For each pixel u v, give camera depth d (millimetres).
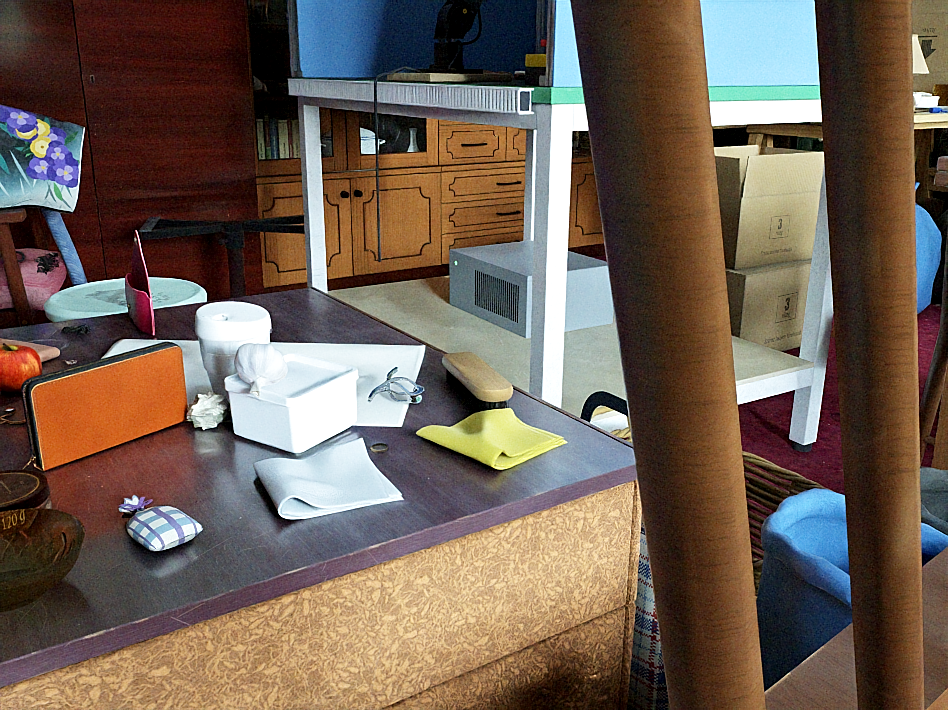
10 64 2652
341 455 970
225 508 879
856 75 156
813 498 1046
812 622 916
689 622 271
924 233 3267
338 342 1409
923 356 2914
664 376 232
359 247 3611
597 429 1075
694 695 285
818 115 1875
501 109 1581
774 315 2868
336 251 3558
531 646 976
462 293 2512
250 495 906
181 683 740
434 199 3748
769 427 2328
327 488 897
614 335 2301
